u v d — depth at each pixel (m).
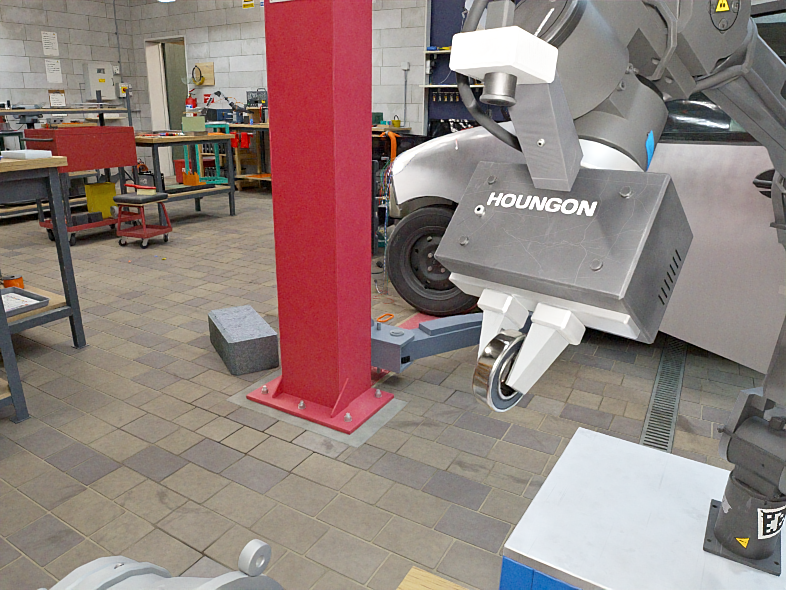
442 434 1.871
